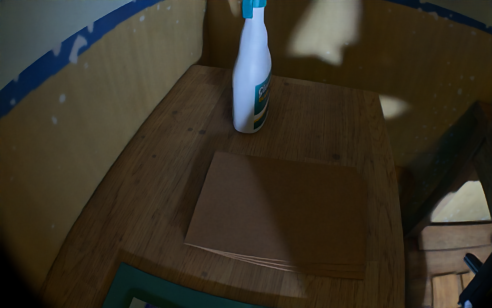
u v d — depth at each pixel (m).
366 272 0.263
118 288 0.223
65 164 0.273
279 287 0.253
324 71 0.715
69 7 0.240
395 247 0.287
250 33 0.379
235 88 0.406
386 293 0.235
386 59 0.649
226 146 0.432
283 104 0.530
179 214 0.326
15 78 0.181
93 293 0.210
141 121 0.462
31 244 0.195
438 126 0.727
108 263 0.250
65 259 0.235
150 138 0.436
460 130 0.713
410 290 0.755
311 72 0.726
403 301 0.222
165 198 0.344
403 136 0.782
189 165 0.396
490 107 0.602
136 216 0.314
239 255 0.280
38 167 0.224
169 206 0.334
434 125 0.729
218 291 0.245
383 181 0.380
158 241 0.289
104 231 0.285
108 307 0.199
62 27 0.237
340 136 0.462
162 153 0.411
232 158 0.401
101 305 0.201
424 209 0.887
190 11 0.579
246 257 0.278
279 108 0.519
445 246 0.892
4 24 0.151
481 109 0.598
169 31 0.506
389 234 0.304
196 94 0.544
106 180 0.354
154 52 0.467
